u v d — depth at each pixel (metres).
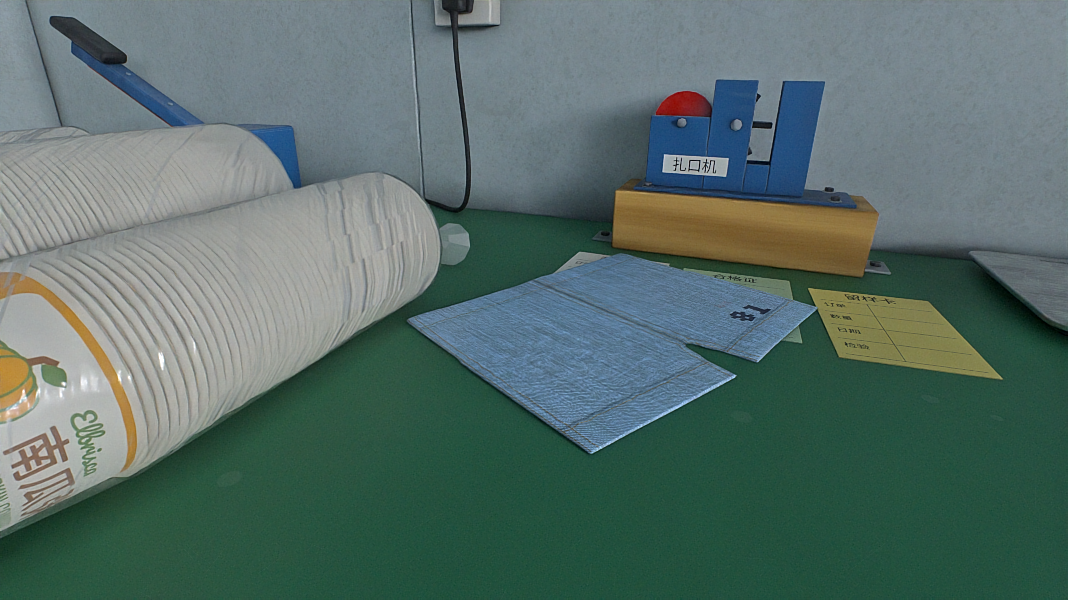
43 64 1.114
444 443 0.294
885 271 0.559
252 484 0.262
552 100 0.743
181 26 0.940
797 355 0.391
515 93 0.759
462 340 0.404
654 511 0.248
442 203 0.870
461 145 0.820
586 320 0.440
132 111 1.065
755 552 0.226
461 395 0.339
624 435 0.300
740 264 0.585
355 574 0.215
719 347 0.397
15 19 1.056
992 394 0.342
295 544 0.228
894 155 0.617
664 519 0.244
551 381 0.351
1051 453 0.286
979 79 0.562
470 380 0.356
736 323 0.433
